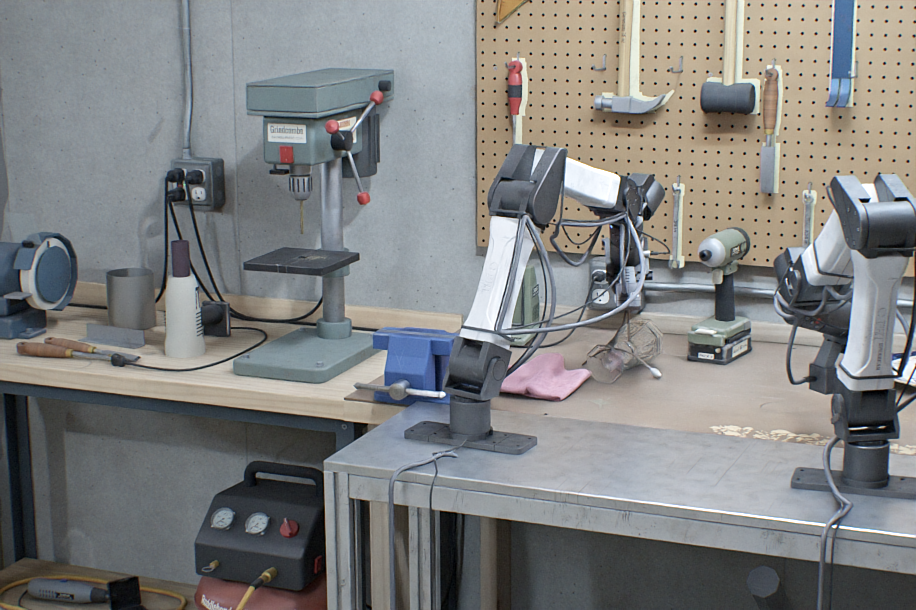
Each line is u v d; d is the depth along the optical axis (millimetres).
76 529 3996
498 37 3311
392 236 3517
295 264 3177
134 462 3890
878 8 3026
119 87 3692
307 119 3127
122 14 3651
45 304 3493
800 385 2937
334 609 2514
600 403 2836
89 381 3249
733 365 3073
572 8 3242
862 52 3053
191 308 3338
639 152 3252
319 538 3380
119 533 3950
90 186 3776
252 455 3763
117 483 3922
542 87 3299
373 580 2977
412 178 3472
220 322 3505
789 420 2732
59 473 3980
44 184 3822
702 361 3093
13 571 3964
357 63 3464
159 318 3683
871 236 2201
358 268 3563
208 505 3837
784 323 3229
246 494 3464
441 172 3444
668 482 2360
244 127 3595
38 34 3743
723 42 3104
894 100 3050
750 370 3038
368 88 3290
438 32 3382
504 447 2491
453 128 3414
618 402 2841
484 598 3510
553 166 2555
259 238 3639
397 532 2978
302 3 3482
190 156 3624
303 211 3584
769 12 3101
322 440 3686
